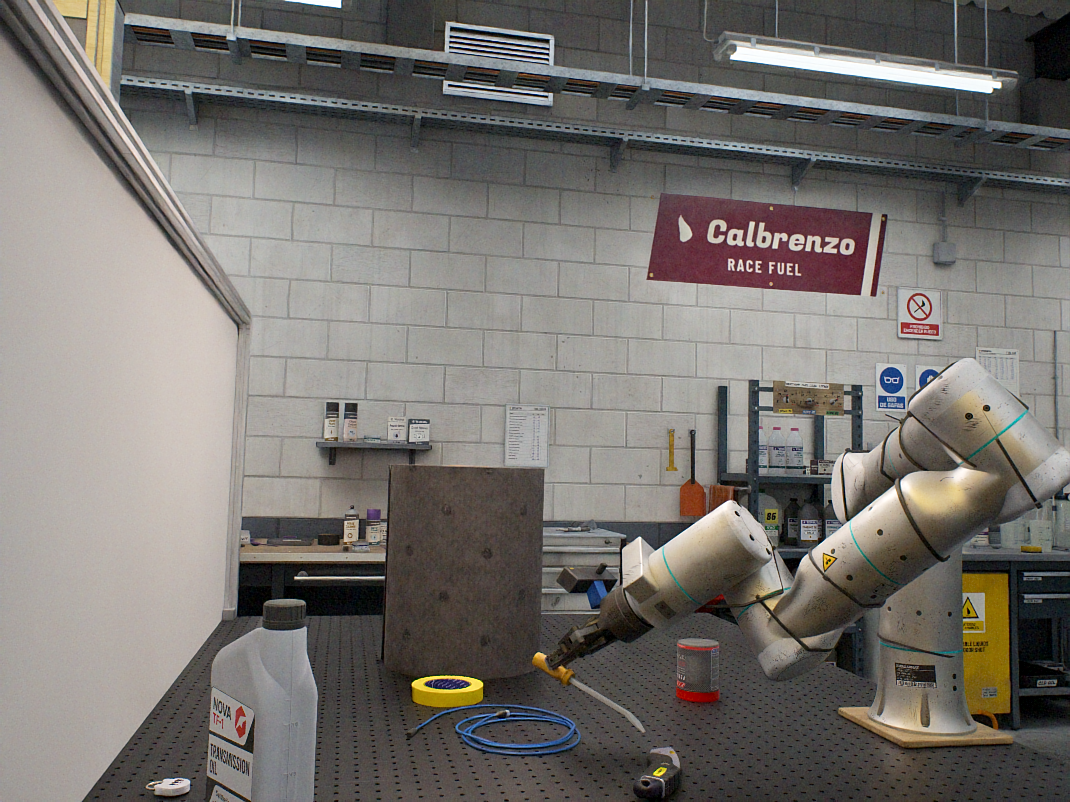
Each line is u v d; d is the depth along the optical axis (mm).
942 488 1080
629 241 4979
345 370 4593
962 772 1224
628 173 5007
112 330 1086
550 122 4726
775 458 4693
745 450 5040
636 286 4969
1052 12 5639
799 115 4796
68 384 924
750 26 5239
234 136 4558
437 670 1677
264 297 4532
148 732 1308
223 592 2237
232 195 4535
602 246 4942
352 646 1952
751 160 5105
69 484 942
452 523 1696
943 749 1325
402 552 1739
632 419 4908
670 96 4600
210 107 4542
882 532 1108
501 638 1701
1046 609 4709
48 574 886
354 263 4642
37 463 841
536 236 4865
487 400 4741
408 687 1608
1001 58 5603
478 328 4760
